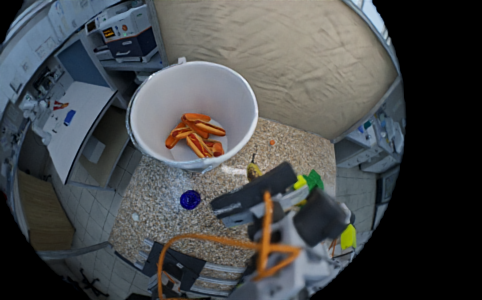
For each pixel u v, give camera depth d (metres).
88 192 1.008
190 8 0.268
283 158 0.436
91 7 0.529
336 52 0.161
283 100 0.420
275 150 0.460
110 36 0.538
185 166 0.192
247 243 0.059
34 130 0.446
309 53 0.228
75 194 0.954
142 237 0.299
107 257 0.535
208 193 0.398
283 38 0.239
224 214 0.131
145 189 0.412
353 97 0.203
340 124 0.323
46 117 0.992
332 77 0.226
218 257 0.251
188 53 0.414
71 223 0.671
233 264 0.224
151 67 0.666
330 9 0.088
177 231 0.322
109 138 1.186
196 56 0.418
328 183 0.316
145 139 0.269
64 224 0.508
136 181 0.430
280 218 0.102
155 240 0.296
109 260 0.514
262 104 0.481
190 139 0.428
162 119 0.436
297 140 0.469
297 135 0.482
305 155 0.423
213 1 0.229
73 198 0.913
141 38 0.561
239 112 0.357
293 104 0.408
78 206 0.865
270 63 0.322
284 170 0.113
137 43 0.562
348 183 0.688
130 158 1.282
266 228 0.058
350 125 0.288
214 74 0.368
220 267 0.212
